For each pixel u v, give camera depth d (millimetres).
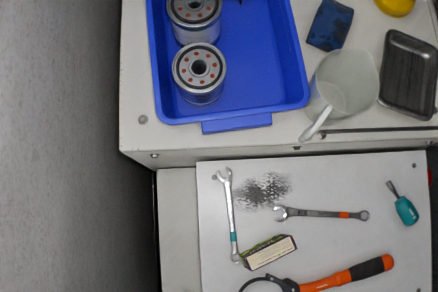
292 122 629
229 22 648
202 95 550
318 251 701
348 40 650
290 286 663
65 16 638
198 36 561
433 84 615
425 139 645
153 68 562
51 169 574
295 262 698
